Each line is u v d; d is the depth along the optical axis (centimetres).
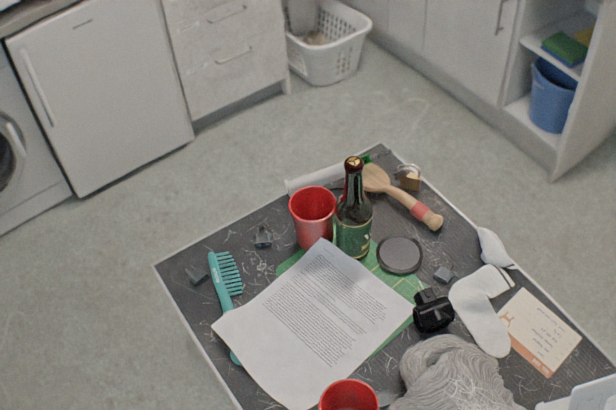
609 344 157.9
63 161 193.6
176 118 215.1
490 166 214.5
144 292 184.2
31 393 157.7
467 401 64.8
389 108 240.8
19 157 181.9
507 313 86.6
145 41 183.3
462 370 68.4
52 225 206.7
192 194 213.4
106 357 167.4
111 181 221.0
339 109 241.9
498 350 81.9
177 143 223.9
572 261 181.5
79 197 216.1
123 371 164.0
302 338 86.4
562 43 179.2
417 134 228.8
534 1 177.2
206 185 216.1
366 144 226.3
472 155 219.1
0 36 146.8
